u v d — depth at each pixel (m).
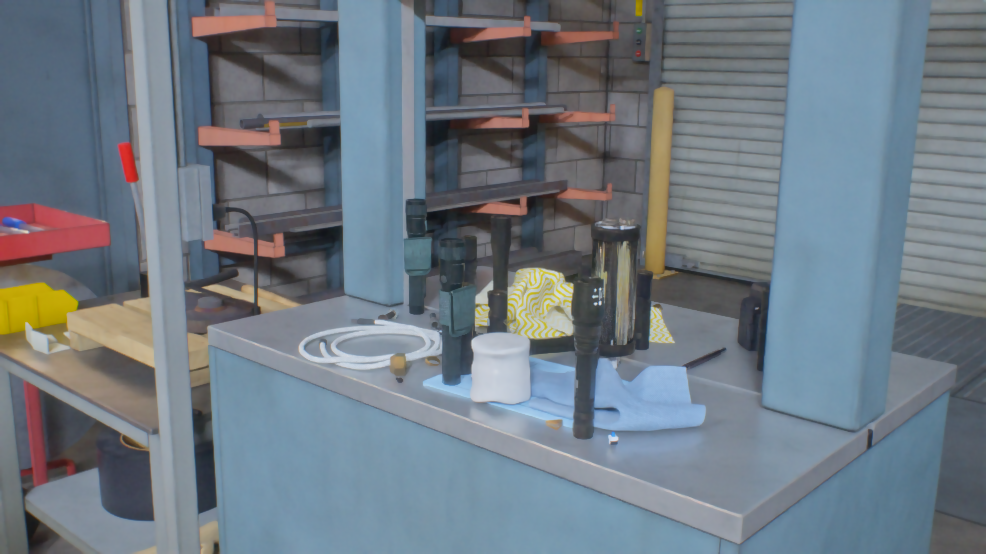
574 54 5.653
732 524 0.892
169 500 1.559
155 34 1.390
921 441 1.263
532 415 1.118
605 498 0.990
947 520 2.640
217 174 4.018
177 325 1.495
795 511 0.978
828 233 1.060
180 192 1.458
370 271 1.600
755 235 5.287
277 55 4.140
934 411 1.285
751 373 1.283
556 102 5.602
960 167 4.537
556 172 5.711
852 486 1.093
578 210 5.934
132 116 3.703
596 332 1.024
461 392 1.188
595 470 0.993
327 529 1.339
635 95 5.817
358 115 1.557
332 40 4.230
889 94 0.993
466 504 1.136
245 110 4.068
